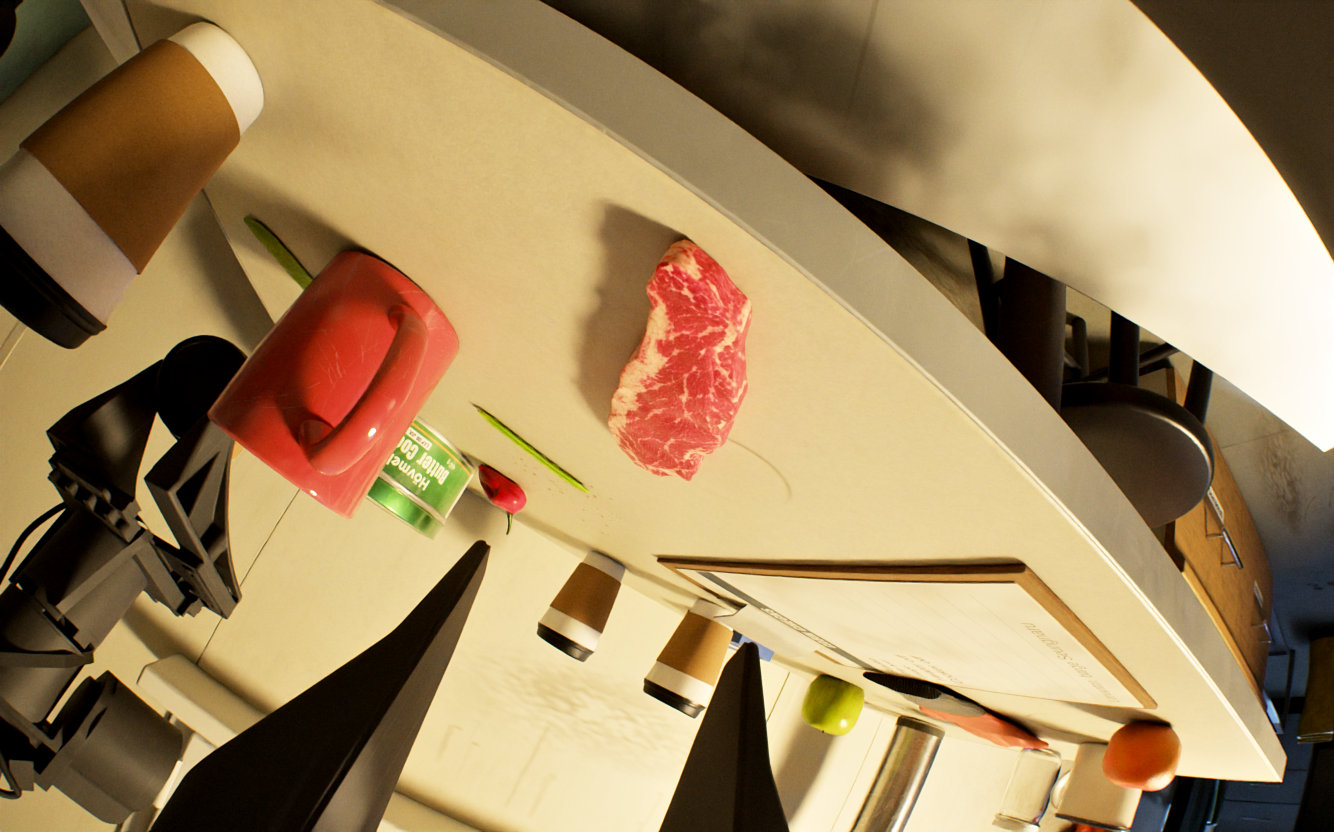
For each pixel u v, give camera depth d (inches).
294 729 2.70
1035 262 6.15
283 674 21.51
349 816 2.95
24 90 21.19
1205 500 26.38
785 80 6.02
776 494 9.13
